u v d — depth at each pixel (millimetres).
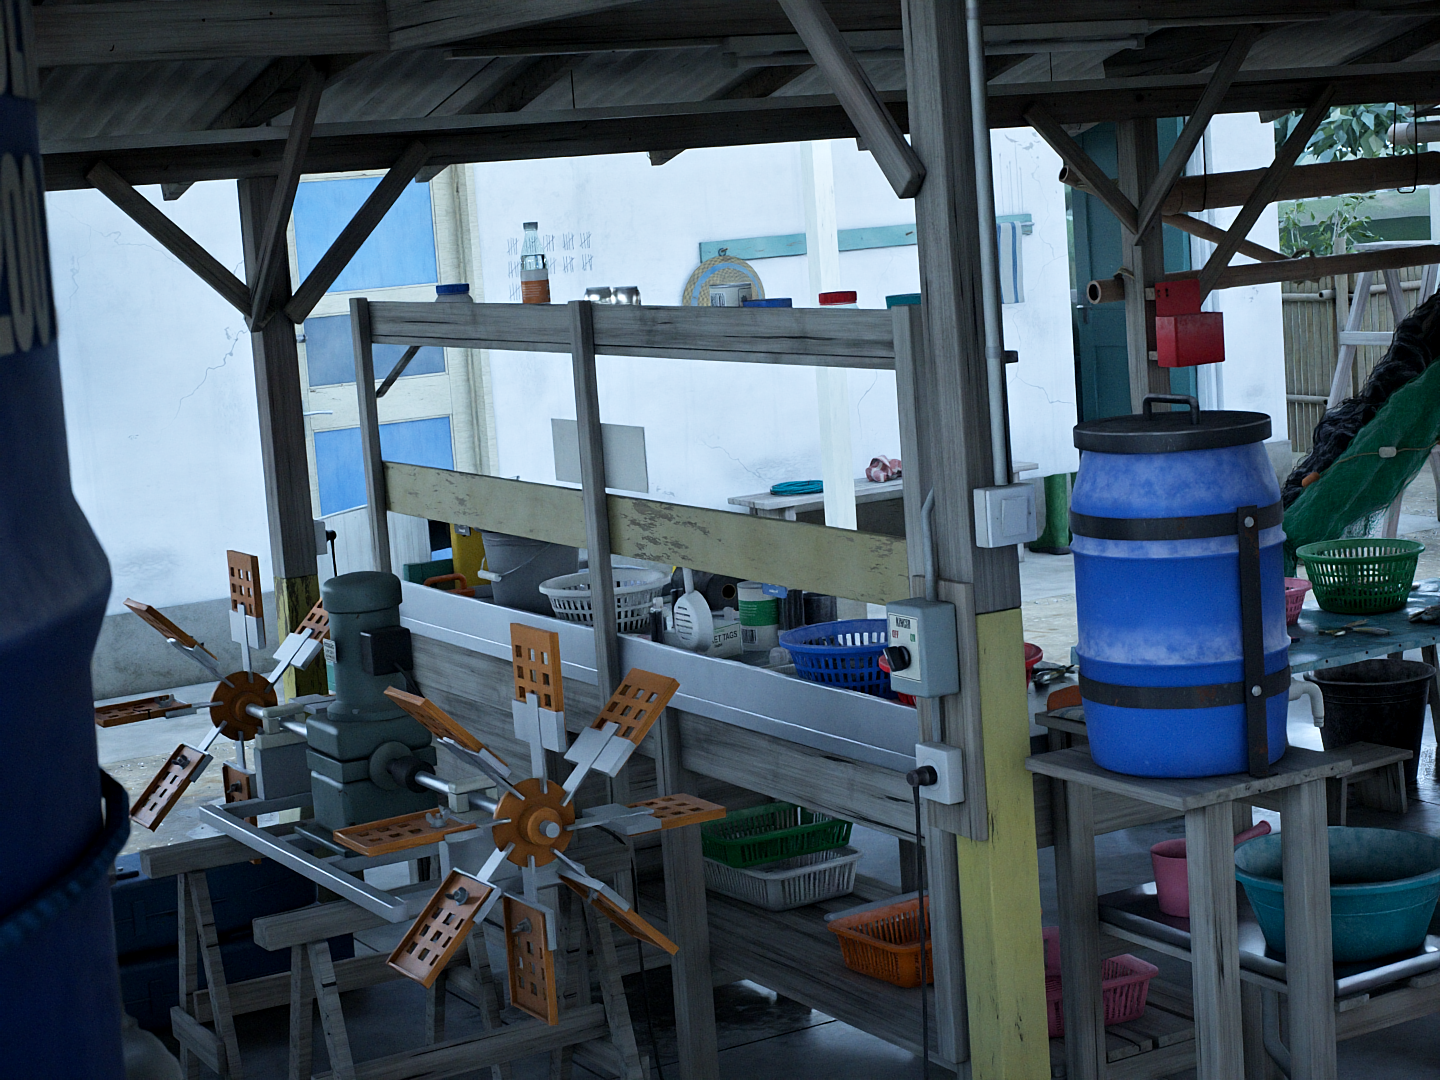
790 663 5258
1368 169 8556
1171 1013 4741
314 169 6587
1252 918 4368
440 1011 5592
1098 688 3893
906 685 4049
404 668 4870
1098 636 3881
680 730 5200
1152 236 7920
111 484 10151
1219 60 7917
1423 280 10978
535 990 6121
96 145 6043
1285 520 7878
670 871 5256
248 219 6525
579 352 5241
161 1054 1069
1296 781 3849
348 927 4611
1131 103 7860
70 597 736
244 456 10411
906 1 3959
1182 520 3775
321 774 4974
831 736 4651
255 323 6501
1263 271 8277
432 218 10850
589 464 5267
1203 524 3776
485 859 4590
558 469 5457
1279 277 8315
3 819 703
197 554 10347
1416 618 7228
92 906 774
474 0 5252
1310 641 7090
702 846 5665
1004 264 12057
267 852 5010
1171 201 8163
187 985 5261
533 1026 4849
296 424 6607
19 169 743
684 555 5037
